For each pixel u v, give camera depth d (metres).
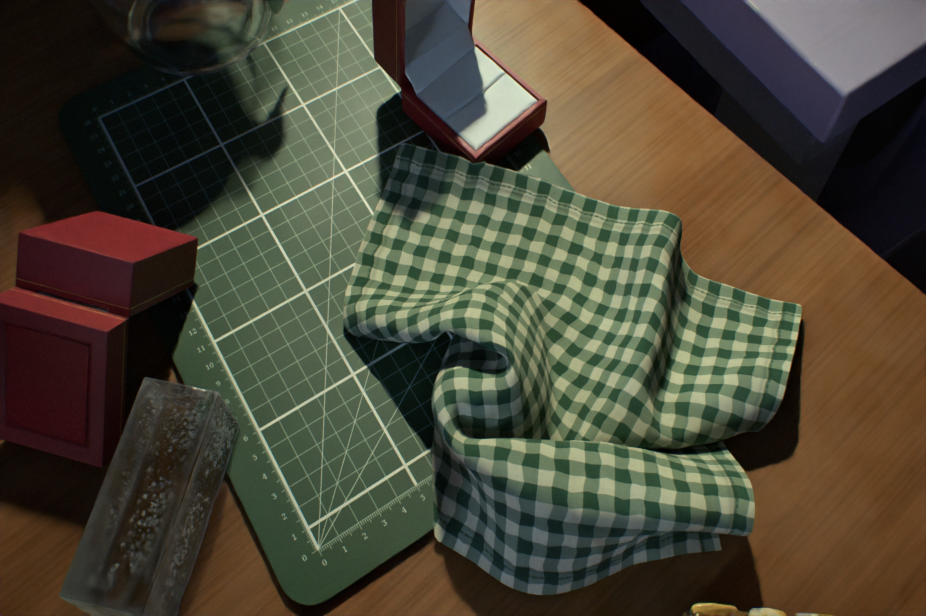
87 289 0.398
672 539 0.401
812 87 0.505
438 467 0.407
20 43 0.531
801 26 0.510
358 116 0.508
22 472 0.414
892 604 0.395
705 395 0.417
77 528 0.403
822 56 0.500
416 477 0.412
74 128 0.499
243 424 0.423
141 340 0.445
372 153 0.496
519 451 0.379
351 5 0.547
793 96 0.521
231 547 0.400
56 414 0.400
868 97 0.508
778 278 0.469
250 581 0.393
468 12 0.498
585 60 0.535
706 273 0.470
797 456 0.425
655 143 0.508
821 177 0.666
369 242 0.468
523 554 0.382
